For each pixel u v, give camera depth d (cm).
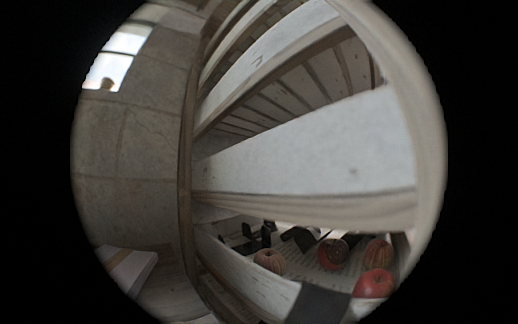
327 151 10.8
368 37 5.8
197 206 43.7
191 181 39.7
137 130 32.9
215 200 24.9
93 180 20.3
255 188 17.2
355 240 25.0
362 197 8.6
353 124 9.3
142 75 34.3
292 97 27.6
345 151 9.7
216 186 25.8
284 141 14.4
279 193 14.2
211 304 27.1
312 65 18.5
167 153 39.5
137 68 32.5
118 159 27.6
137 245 26.1
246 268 17.1
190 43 50.6
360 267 17.4
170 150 40.4
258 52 19.6
